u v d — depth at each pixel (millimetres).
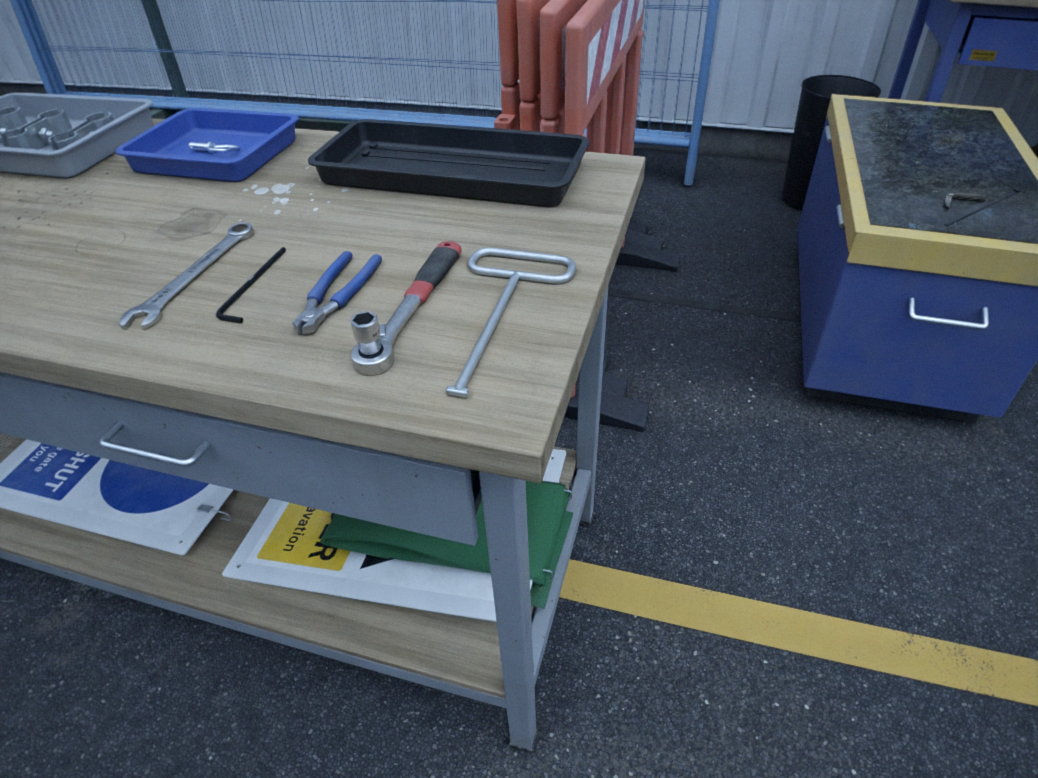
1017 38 1911
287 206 959
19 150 1035
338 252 858
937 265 1472
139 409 786
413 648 1152
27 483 1447
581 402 1330
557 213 915
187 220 940
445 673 1118
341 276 816
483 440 606
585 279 793
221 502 1373
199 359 706
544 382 661
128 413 799
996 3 1848
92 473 1458
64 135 1103
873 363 1695
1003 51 1943
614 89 1782
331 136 1148
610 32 1458
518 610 872
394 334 707
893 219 1505
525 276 788
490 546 786
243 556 1295
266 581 1242
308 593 1238
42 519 1383
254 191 1000
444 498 729
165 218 947
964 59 1986
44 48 3391
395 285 797
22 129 1134
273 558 1281
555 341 708
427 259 810
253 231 901
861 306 1600
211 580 1264
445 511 745
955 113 1967
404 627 1182
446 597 1164
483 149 1060
